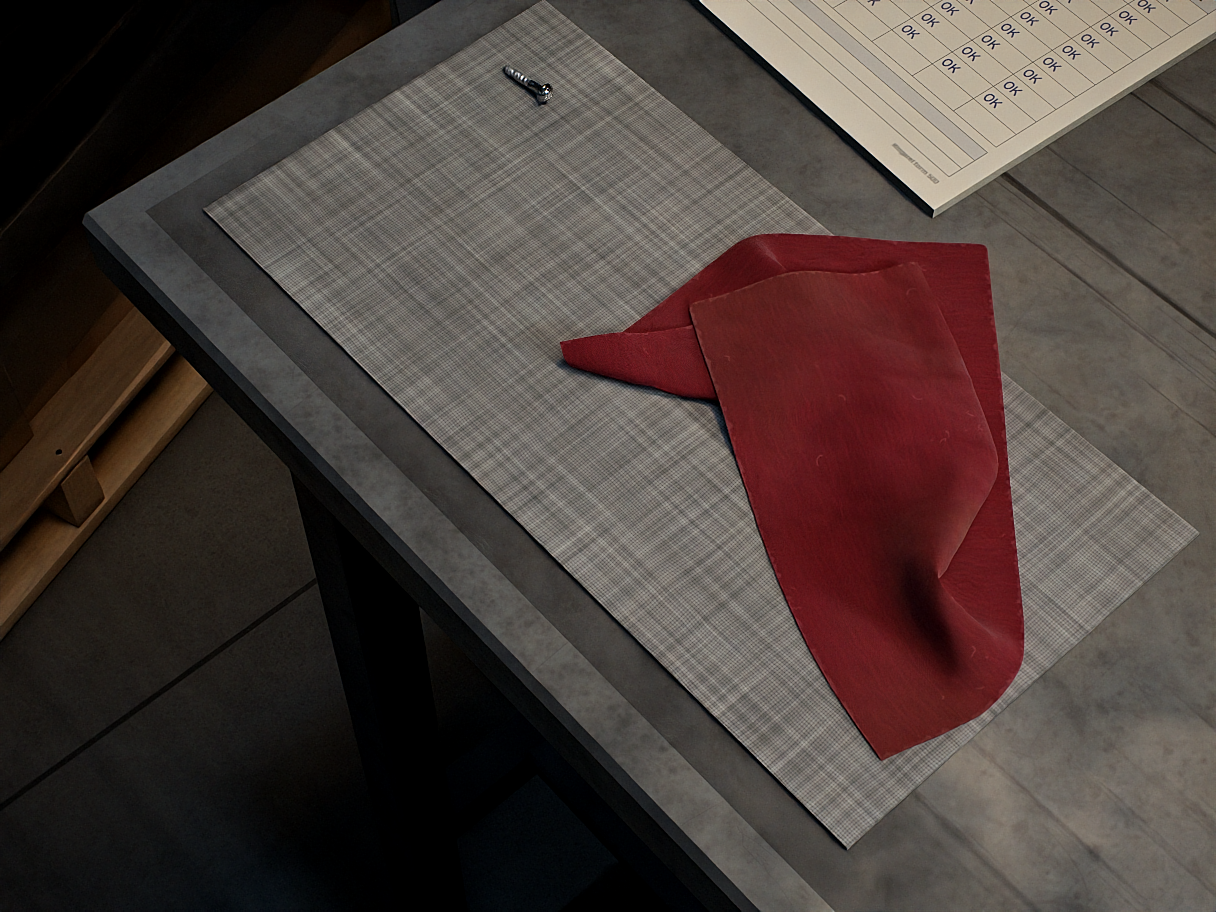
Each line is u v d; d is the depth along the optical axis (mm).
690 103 941
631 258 885
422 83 945
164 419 1899
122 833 1685
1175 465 827
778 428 825
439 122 931
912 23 964
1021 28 962
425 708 1311
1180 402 845
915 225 899
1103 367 855
